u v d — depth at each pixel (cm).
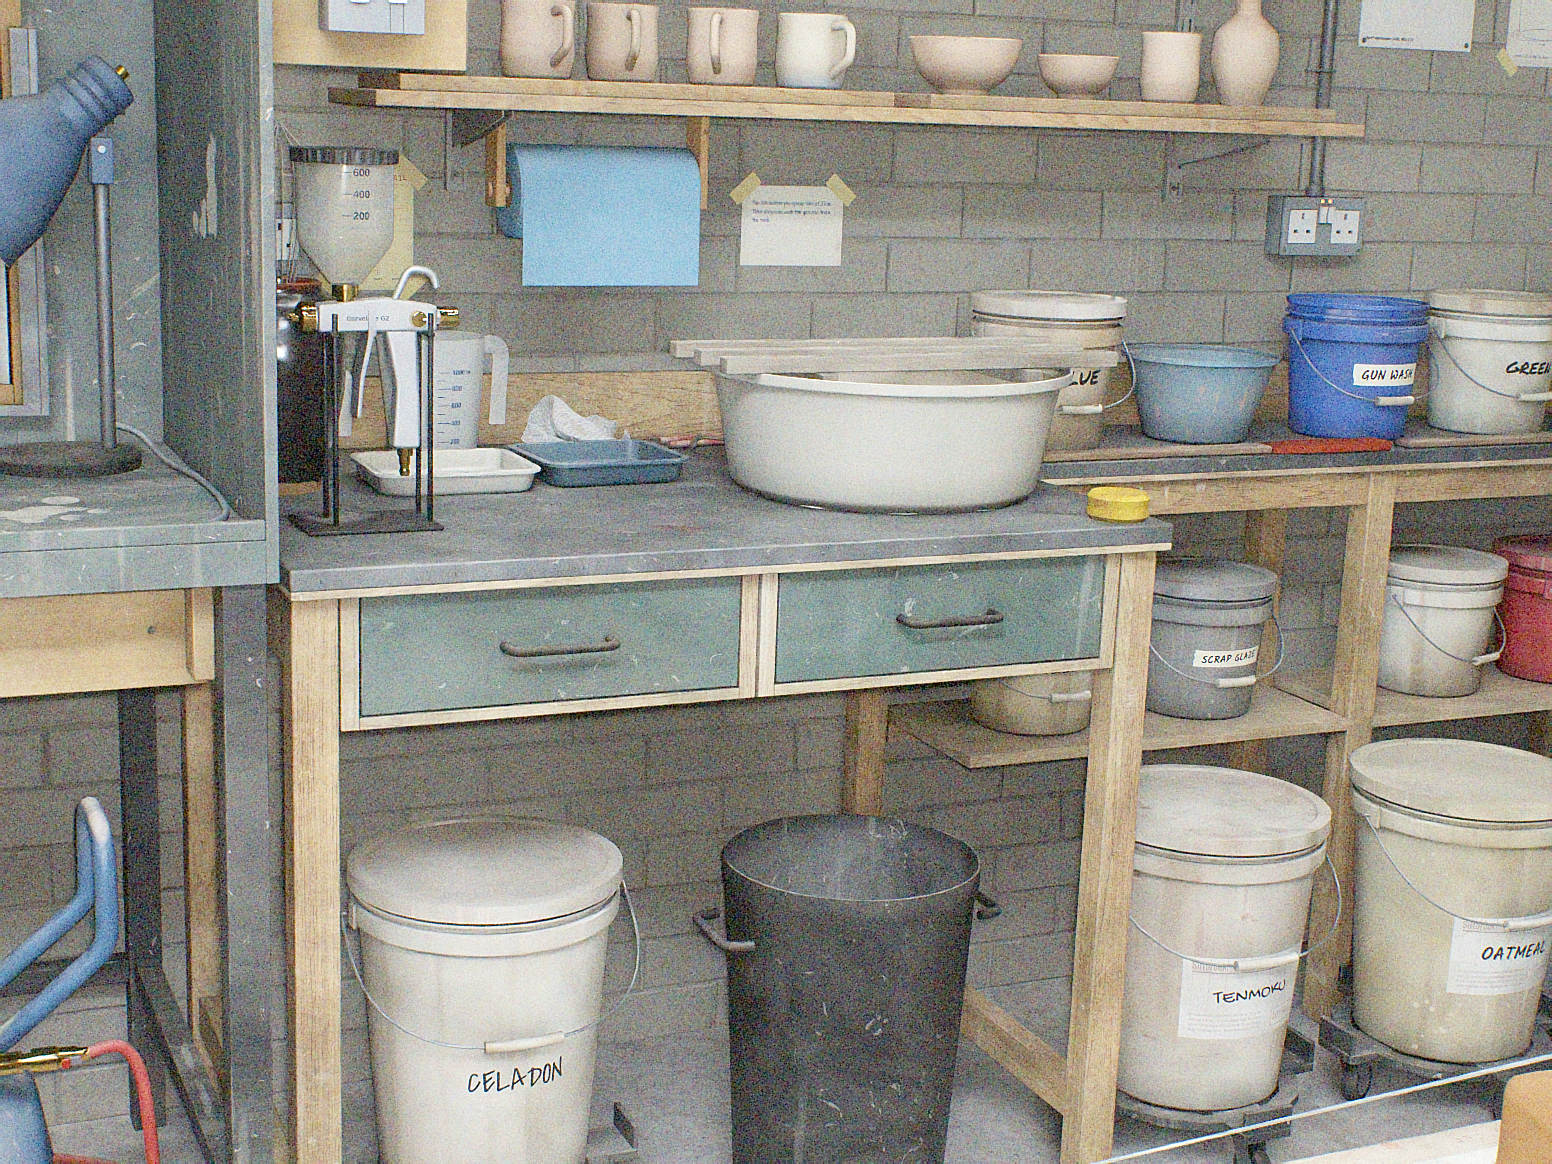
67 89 222.7
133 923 272.9
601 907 243.3
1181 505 295.6
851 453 240.4
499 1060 239.3
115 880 211.6
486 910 233.0
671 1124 285.9
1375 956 295.0
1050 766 330.0
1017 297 293.8
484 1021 237.6
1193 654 307.7
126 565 194.0
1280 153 323.5
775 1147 261.4
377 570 208.4
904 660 236.7
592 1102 291.3
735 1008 263.8
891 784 319.3
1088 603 244.8
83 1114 280.6
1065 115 279.3
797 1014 255.3
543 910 235.1
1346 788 317.1
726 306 293.0
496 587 213.8
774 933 254.5
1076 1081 260.6
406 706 214.9
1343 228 325.6
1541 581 333.5
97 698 270.2
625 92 256.8
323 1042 218.6
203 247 219.6
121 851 275.4
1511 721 365.8
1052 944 337.1
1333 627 346.3
